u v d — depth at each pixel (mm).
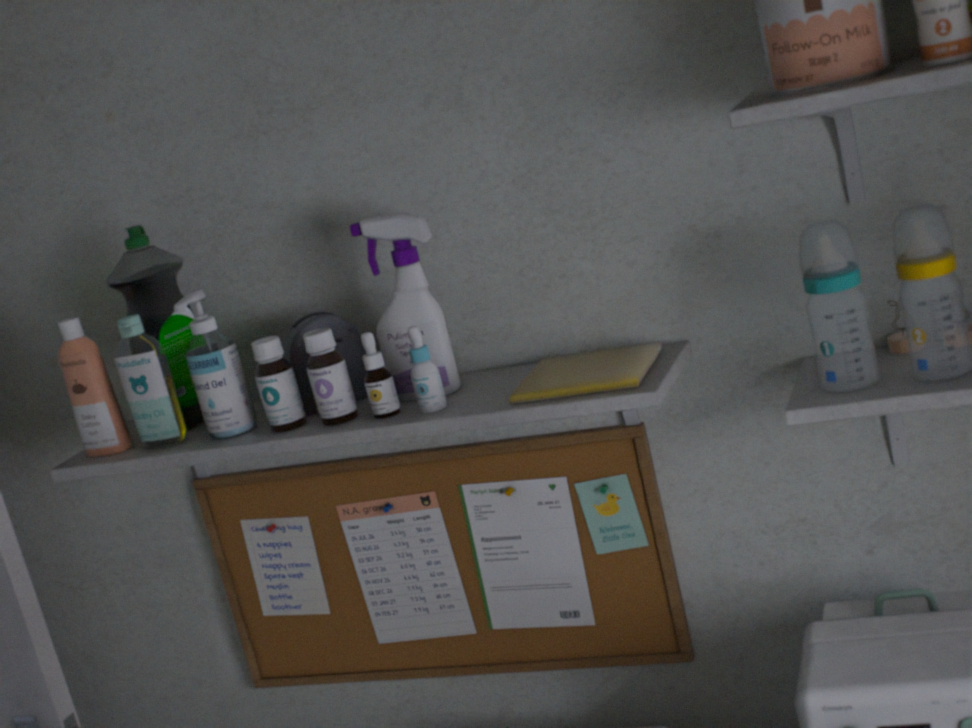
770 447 1715
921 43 1374
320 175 1783
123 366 1759
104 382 1794
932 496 1673
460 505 1855
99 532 2068
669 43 1601
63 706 2015
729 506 1755
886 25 1429
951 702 1349
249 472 1941
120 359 1757
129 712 2159
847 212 1600
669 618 1814
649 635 1830
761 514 1746
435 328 1689
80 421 1808
